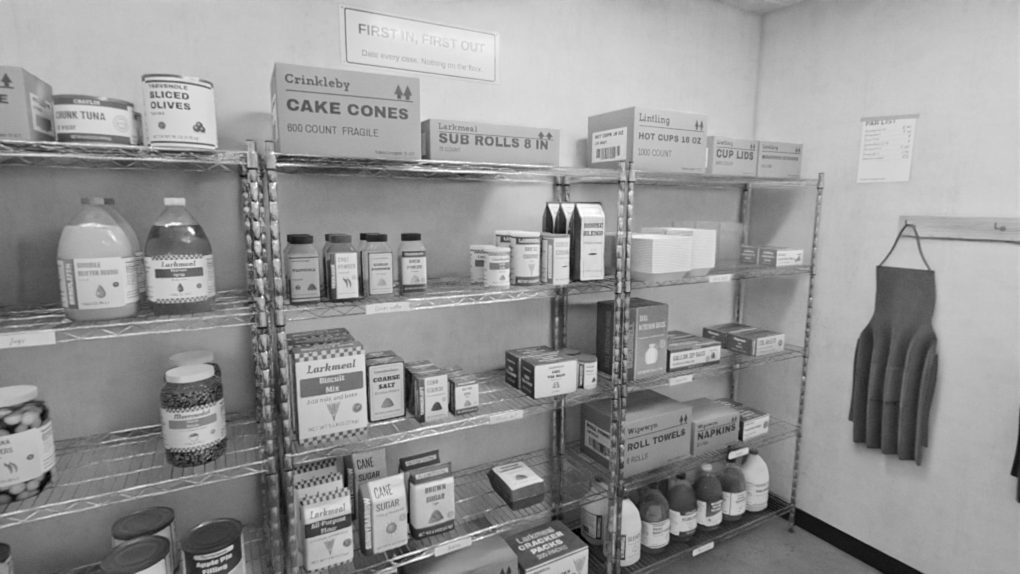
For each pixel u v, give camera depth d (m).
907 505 2.406
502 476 2.058
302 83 1.451
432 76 2.035
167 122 1.313
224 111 1.718
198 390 1.428
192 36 1.652
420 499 1.779
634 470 2.249
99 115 1.246
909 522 2.403
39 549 1.628
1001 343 2.078
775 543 2.730
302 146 1.471
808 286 2.742
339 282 1.557
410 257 1.653
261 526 1.938
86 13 1.524
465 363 2.259
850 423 2.602
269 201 1.408
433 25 2.009
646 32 2.504
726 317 3.036
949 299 2.217
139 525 1.590
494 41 2.136
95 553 1.700
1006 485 2.093
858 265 2.522
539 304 2.404
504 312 2.321
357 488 1.896
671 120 2.103
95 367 1.638
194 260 1.377
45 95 1.297
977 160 2.106
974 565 2.201
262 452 1.869
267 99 1.774
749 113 2.915
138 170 1.629
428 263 2.122
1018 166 2.001
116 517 1.715
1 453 1.235
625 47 2.456
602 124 2.179
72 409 1.624
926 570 2.356
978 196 2.111
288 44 1.783
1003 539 2.112
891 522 2.469
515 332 2.361
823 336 2.691
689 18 2.621
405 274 1.654
